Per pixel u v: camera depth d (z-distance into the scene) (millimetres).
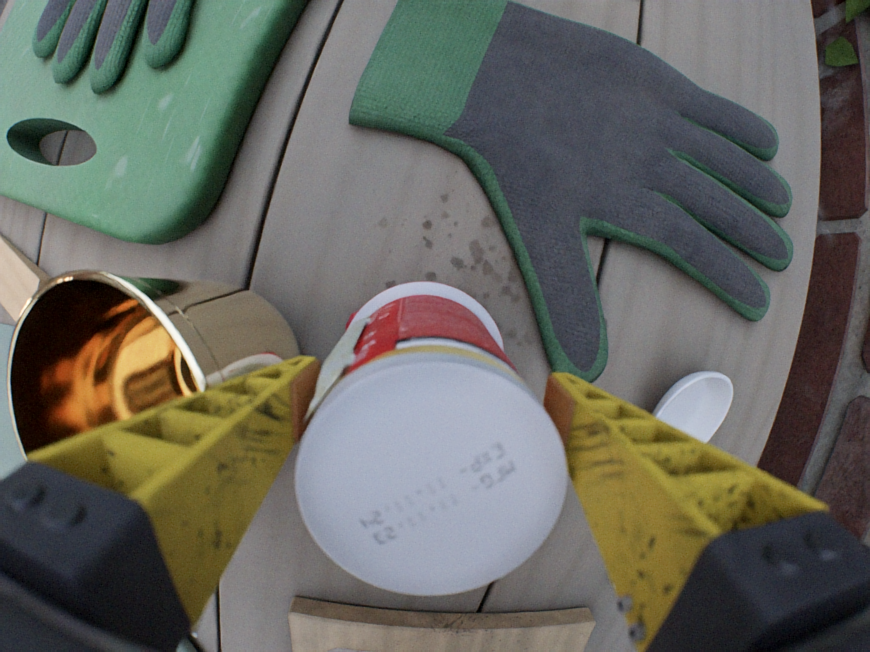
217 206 170
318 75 165
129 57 133
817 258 247
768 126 159
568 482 188
